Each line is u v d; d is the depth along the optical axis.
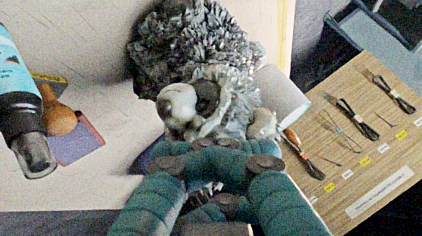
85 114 0.414
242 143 0.148
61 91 0.336
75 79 0.351
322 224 0.094
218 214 0.154
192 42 0.313
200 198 1.123
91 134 0.437
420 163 2.350
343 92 2.642
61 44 0.302
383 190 2.357
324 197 2.441
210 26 0.347
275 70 0.645
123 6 0.309
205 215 0.152
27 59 0.293
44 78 0.312
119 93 0.421
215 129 0.264
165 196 0.110
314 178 2.499
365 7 2.752
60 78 0.331
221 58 0.310
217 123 0.261
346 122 2.565
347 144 2.513
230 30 0.363
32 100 0.211
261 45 0.519
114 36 0.334
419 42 2.442
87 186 0.603
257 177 0.120
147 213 0.099
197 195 1.127
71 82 0.351
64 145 0.420
